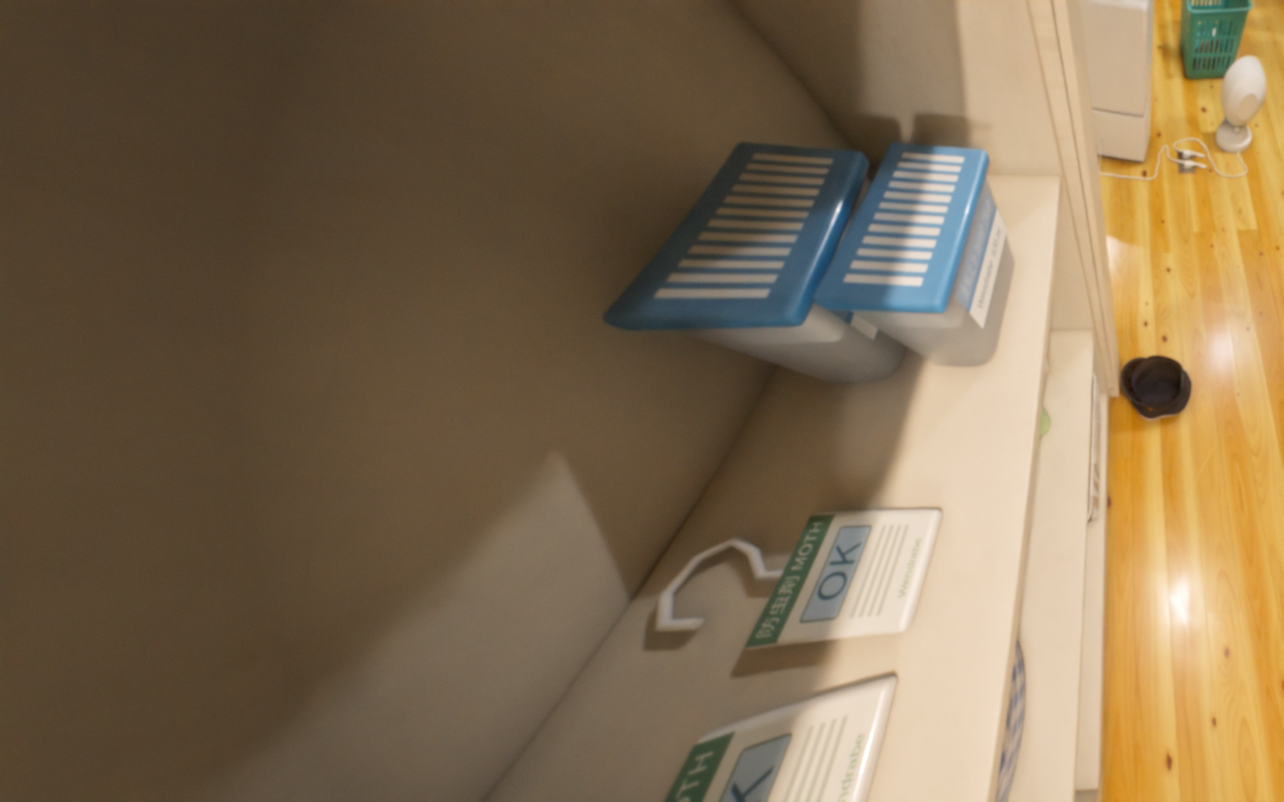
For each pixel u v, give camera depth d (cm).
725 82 31.3
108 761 18.1
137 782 18.4
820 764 21.5
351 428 19.9
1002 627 24.7
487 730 22.8
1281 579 95.7
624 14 27.2
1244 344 126.8
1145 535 99.5
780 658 24.3
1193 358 124.0
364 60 20.8
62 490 17.4
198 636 18.6
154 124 18.4
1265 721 84.1
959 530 27.2
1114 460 108.3
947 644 24.3
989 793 21.9
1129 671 87.0
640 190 26.5
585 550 24.4
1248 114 159.5
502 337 22.3
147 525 18.0
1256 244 147.6
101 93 18.0
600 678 24.5
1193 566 96.5
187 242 18.4
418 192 21.2
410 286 20.8
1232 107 157.5
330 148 20.1
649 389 26.2
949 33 33.2
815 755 21.6
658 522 26.7
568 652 24.3
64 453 17.4
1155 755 81.4
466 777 22.6
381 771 21.1
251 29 19.5
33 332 17.2
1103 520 93.6
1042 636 53.8
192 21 19.0
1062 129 42.2
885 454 29.6
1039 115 38.9
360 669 20.4
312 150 19.8
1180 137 177.3
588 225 24.6
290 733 19.7
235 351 18.7
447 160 21.7
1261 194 160.5
